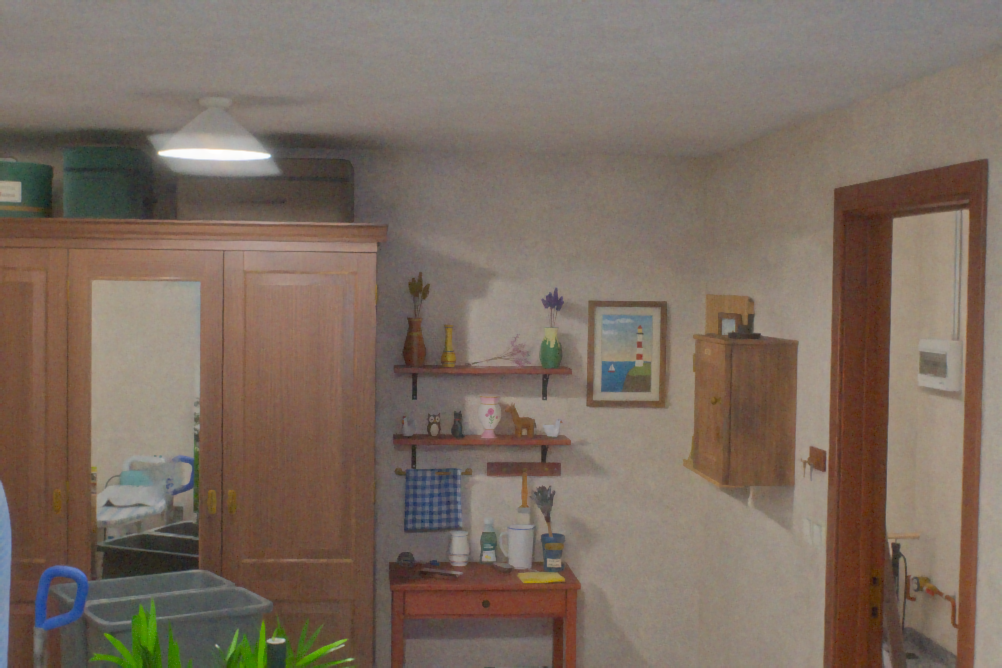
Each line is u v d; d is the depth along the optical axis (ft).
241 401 14.733
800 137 13.325
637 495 17.148
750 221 15.082
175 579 14.251
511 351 16.943
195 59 9.978
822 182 12.654
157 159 16.475
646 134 14.595
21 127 14.667
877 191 11.139
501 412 16.627
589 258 16.991
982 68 9.302
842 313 12.041
